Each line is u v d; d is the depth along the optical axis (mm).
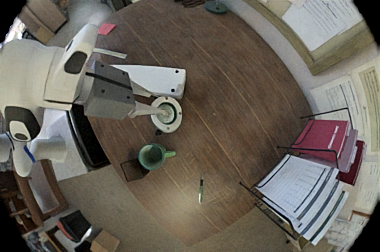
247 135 532
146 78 441
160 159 501
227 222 483
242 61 571
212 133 526
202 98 539
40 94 70
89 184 1172
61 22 1284
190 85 543
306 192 240
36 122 89
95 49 537
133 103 196
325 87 409
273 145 533
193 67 553
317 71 393
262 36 619
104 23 563
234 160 518
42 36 1060
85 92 135
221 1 629
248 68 568
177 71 446
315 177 251
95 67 152
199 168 508
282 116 551
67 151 497
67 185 1132
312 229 136
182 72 449
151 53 554
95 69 151
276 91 564
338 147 228
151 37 565
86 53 88
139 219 1164
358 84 167
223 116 535
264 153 527
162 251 1109
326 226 114
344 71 234
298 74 561
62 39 1384
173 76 446
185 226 474
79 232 772
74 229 738
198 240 465
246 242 1165
